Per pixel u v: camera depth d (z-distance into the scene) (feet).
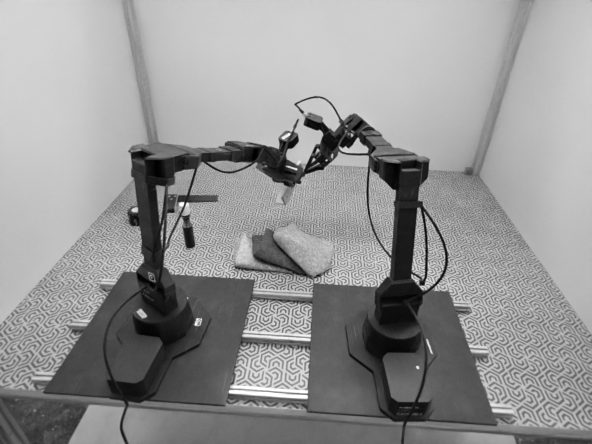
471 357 2.980
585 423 2.659
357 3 4.767
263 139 5.800
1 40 3.058
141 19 5.001
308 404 2.621
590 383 2.921
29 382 2.787
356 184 5.462
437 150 5.741
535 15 4.490
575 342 3.241
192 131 5.795
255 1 4.817
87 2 4.125
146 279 2.921
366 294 3.516
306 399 2.679
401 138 5.672
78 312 3.348
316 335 3.111
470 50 4.982
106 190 4.709
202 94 5.485
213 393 2.667
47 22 3.551
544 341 3.240
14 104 3.224
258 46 5.099
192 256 4.027
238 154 3.044
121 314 3.231
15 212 3.301
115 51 4.733
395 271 2.722
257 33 5.014
